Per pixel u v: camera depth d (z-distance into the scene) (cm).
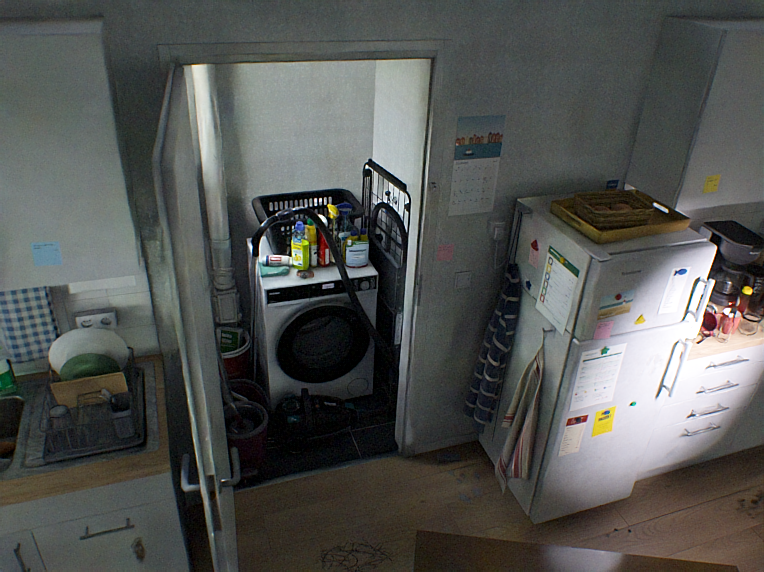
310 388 352.6
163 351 252.6
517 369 287.8
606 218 240.3
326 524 292.6
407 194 312.3
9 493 188.5
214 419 190.7
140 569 224.7
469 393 304.4
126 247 192.1
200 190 347.0
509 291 272.7
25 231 179.7
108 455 203.3
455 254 277.3
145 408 223.2
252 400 339.9
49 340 225.7
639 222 245.0
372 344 351.7
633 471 297.7
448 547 233.7
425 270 274.3
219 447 205.8
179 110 156.9
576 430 265.9
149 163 214.4
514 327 283.6
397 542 285.9
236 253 373.2
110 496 203.6
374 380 384.4
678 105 252.4
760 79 242.5
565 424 261.3
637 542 291.1
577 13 239.4
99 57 164.2
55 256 186.1
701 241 242.5
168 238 130.4
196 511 295.3
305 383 349.6
